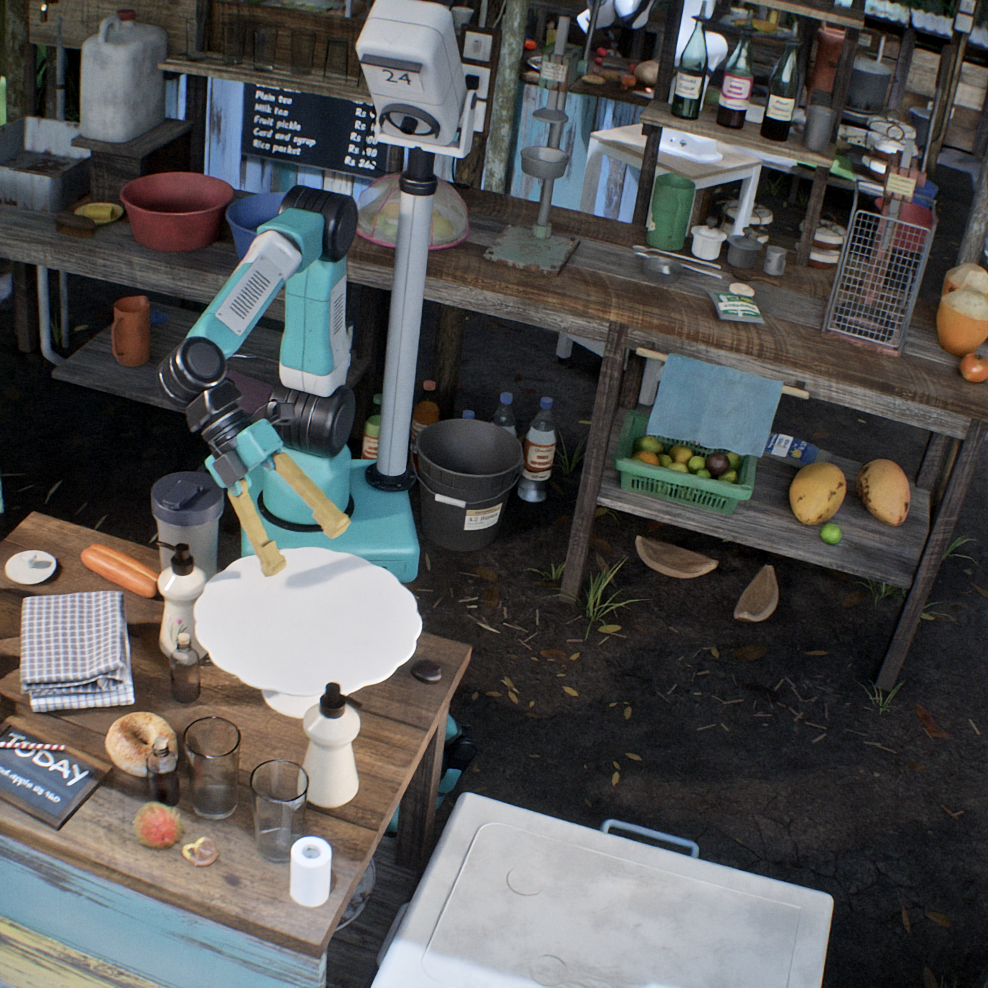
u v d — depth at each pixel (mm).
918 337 3063
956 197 6861
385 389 2174
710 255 3255
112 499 3560
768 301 3105
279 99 4825
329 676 1572
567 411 4261
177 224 3223
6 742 1551
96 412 3922
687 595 3519
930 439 3413
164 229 3231
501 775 2887
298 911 1427
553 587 3479
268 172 5020
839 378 2866
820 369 2869
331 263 1904
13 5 3606
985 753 3111
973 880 2749
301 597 1689
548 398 3658
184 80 4905
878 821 2883
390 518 2189
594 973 1642
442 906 1708
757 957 1687
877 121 4550
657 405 2981
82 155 3765
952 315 2945
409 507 2231
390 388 2164
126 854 1456
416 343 2128
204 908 1423
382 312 3783
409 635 1654
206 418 1601
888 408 2878
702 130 3059
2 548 1892
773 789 2940
